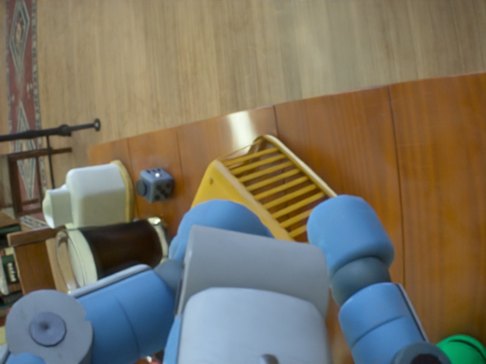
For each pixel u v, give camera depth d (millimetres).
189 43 1597
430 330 312
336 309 384
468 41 858
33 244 1046
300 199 397
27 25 3057
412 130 305
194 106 1632
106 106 2154
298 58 1246
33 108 3084
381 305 106
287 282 59
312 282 59
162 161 550
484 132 261
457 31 873
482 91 256
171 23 1659
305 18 1198
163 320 93
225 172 353
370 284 113
